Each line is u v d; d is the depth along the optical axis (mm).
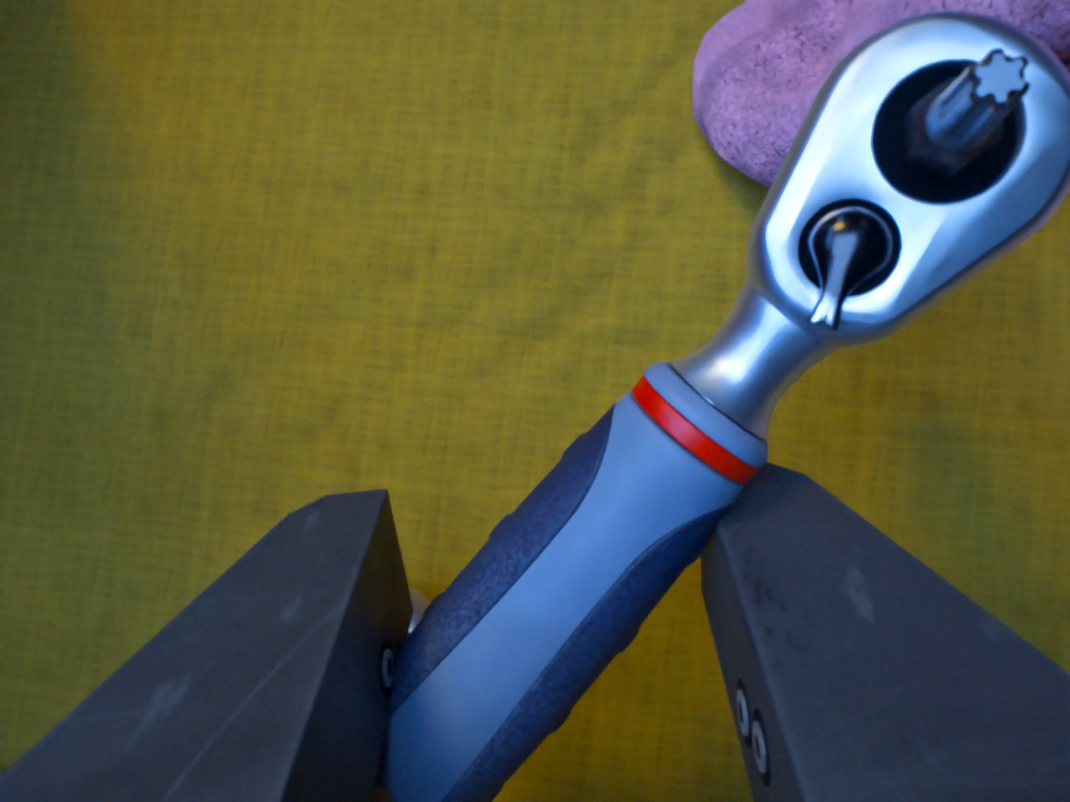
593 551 110
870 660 89
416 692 120
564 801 192
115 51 234
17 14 240
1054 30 169
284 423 213
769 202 104
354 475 209
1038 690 83
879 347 194
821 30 198
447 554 203
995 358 189
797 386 195
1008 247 98
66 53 236
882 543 106
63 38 237
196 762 86
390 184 217
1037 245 191
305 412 213
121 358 222
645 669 193
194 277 222
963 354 191
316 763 91
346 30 224
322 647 100
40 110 235
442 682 118
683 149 206
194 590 211
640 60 211
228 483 214
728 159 189
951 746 78
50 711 213
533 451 203
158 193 227
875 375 193
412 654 123
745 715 101
